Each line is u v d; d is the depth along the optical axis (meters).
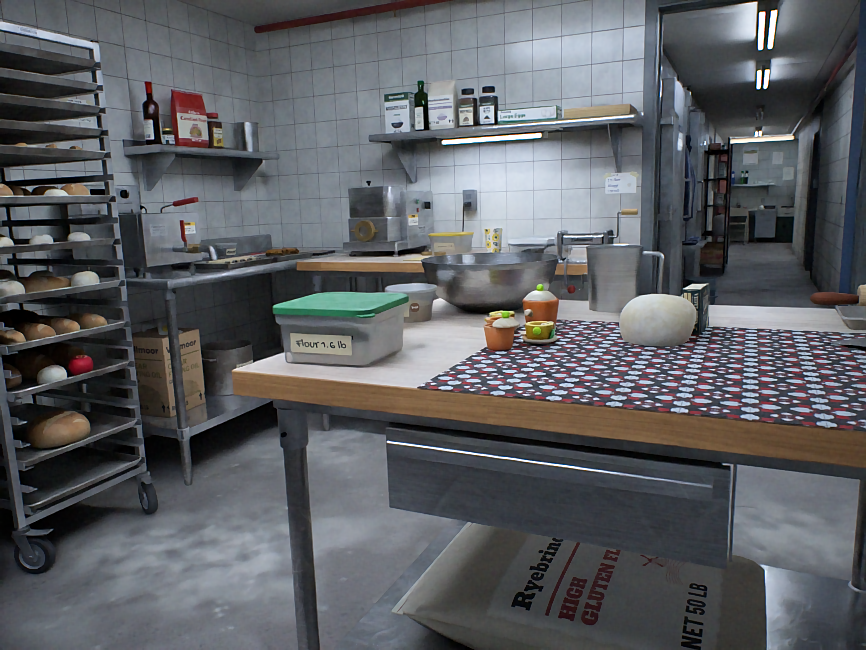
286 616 1.949
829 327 1.348
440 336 1.386
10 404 2.863
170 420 2.979
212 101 3.841
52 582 2.169
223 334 4.009
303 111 4.086
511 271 1.542
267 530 2.469
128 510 2.672
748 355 1.138
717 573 1.373
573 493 0.971
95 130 2.352
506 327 1.204
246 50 4.076
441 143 3.538
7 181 2.666
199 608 2.002
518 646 1.294
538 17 3.409
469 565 1.477
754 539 2.292
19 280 2.327
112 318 3.303
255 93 4.166
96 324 2.450
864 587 1.547
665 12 3.226
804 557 2.170
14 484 2.172
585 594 1.319
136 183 3.395
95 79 2.377
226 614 1.968
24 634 1.906
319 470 3.010
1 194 2.105
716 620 1.226
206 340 3.885
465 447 1.019
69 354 2.487
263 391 1.137
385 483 2.848
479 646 1.326
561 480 0.975
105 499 2.781
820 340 1.232
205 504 2.703
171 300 2.749
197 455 3.242
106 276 2.900
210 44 3.807
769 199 15.339
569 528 0.983
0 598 2.088
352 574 2.158
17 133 2.220
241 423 3.700
